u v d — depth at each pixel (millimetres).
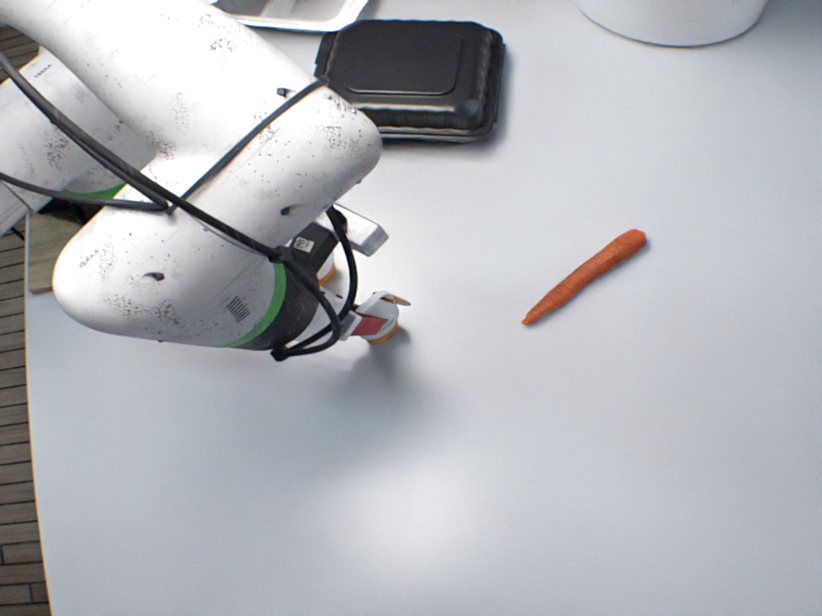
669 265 931
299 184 519
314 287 581
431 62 979
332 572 820
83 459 889
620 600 785
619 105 1028
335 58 1001
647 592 785
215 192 513
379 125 985
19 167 773
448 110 955
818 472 819
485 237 963
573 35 1083
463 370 899
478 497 841
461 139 976
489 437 867
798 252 925
